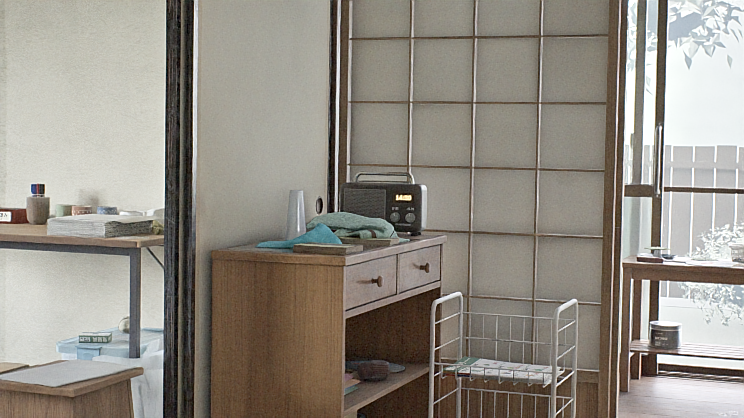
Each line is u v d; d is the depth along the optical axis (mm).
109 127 4590
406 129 4215
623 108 3960
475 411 4157
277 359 3376
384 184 4066
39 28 4679
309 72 4072
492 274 4131
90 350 4058
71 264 4677
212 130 3466
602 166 3984
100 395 3285
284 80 3895
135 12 4529
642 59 5863
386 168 4247
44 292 4726
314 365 3337
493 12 4089
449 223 4176
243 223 3665
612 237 3955
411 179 4070
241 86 3621
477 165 4132
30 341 4760
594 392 4010
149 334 4365
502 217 4110
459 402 4098
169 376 3378
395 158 4234
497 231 4118
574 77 4003
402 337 4150
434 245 4027
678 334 5554
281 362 3372
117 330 4446
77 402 3187
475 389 4080
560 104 4015
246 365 3410
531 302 4088
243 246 3546
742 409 5181
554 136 4035
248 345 3405
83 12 4607
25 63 4709
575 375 3956
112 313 4623
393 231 3868
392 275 3659
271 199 3838
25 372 3313
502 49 4084
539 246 4070
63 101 4656
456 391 4177
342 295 3299
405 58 4205
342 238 3671
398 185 4050
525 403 4094
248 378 3410
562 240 4042
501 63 4087
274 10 3809
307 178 4088
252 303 3395
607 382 3982
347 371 3948
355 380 3668
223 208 3544
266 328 3383
